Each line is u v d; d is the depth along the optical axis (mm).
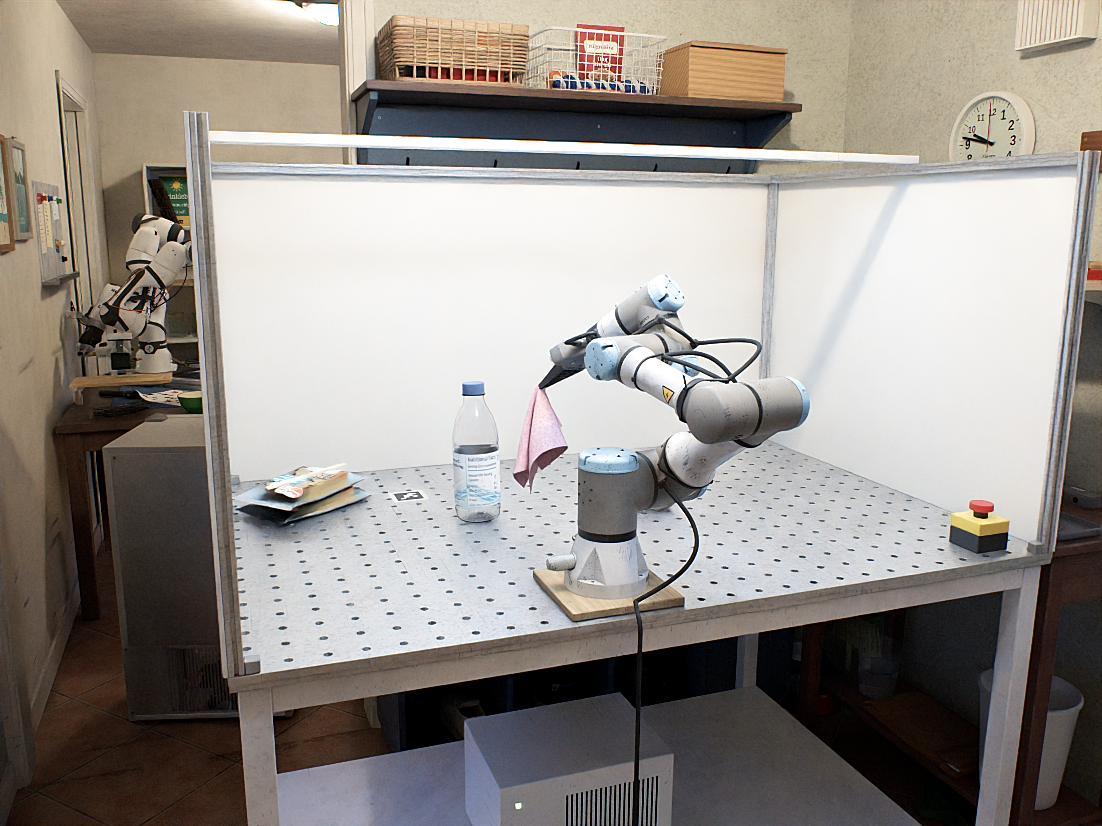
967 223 1722
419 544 1618
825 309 2145
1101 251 2076
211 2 4082
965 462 1765
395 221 2008
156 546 2624
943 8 2472
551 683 2757
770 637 2701
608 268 2197
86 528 3381
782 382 1249
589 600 1346
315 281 1975
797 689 2939
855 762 2558
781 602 1407
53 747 2607
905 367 1905
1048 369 1572
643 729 1898
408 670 1229
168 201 5192
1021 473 1640
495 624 1297
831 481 2024
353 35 2341
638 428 2306
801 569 1507
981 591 1560
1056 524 1578
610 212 2172
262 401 1984
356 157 2401
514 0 2476
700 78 2438
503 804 1703
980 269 1700
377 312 2032
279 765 2534
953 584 1535
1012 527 1667
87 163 4788
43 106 3569
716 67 2449
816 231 2158
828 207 2110
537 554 1572
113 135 5391
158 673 2697
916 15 2568
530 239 2119
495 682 2544
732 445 1298
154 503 2599
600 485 1337
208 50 5227
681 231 2244
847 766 2138
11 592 2387
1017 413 1641
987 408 1705
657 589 1307
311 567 1507
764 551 1589
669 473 1372
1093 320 2108
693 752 2196
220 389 1071
